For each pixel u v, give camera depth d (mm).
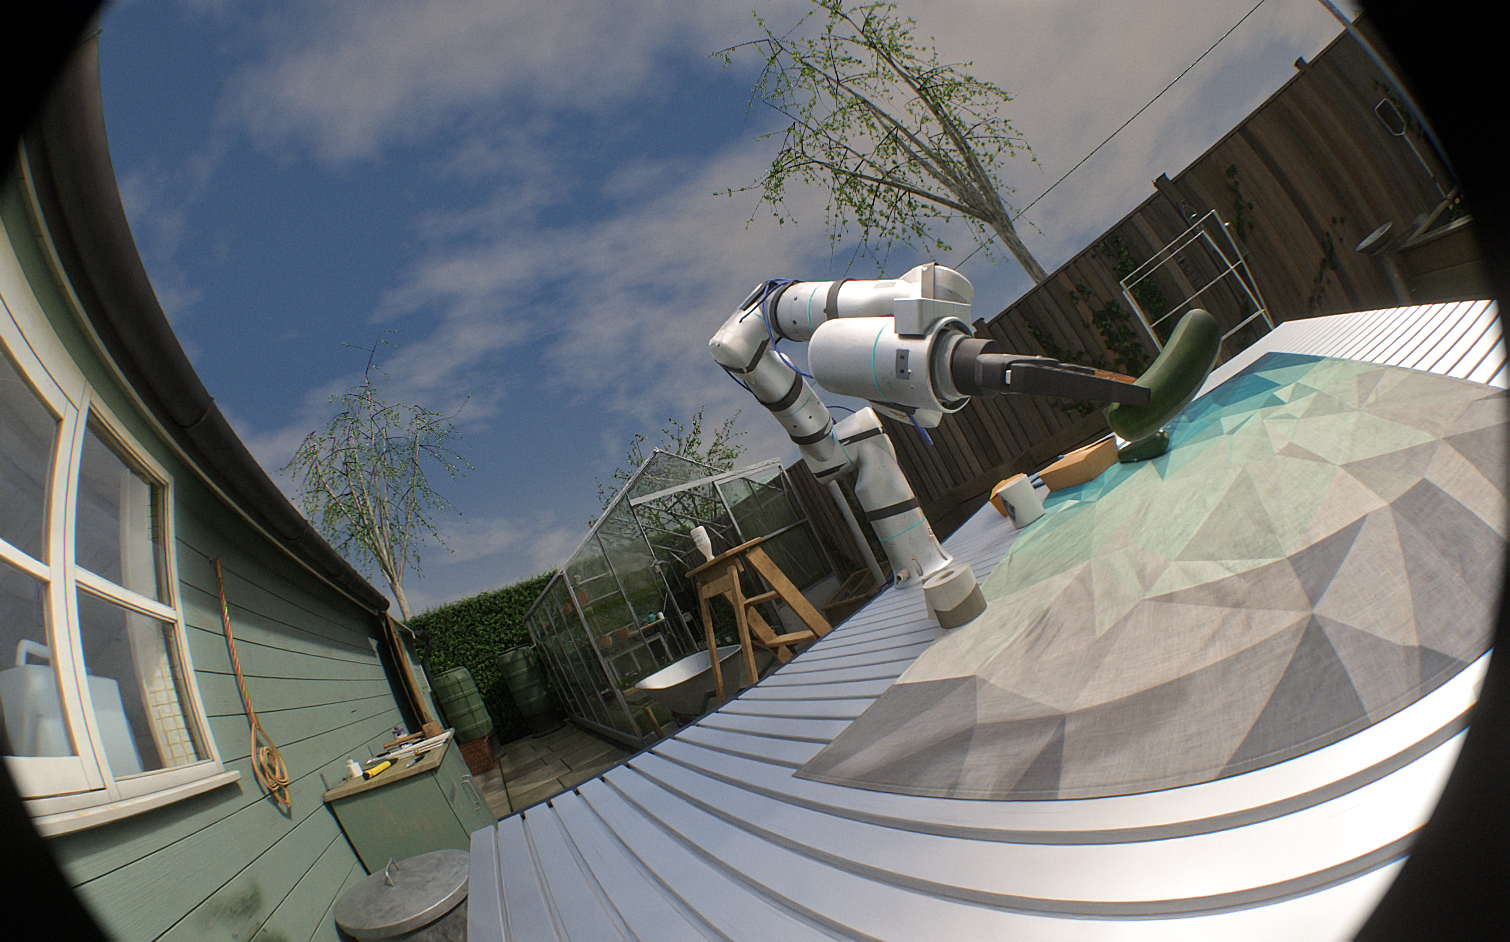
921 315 379
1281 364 412
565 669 4587
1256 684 109
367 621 2521
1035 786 185
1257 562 183
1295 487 191
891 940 127
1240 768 79
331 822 706
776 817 303
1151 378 225
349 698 1481
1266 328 1343
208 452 538
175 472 535
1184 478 438
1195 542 290
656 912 211
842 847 228
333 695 1292
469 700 4202
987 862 150
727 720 629
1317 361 278
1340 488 125
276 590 1088
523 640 5660
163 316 293
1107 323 2302
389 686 2409
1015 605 487
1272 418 322
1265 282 1260
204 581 592
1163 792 110
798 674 713
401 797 905
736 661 2463
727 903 206
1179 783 106
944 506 3373
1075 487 856
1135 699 190
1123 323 2217
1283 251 1064
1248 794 63
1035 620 411
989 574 683
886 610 845
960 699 353
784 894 199
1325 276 825
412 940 406
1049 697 266
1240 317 1498
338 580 1631
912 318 386
